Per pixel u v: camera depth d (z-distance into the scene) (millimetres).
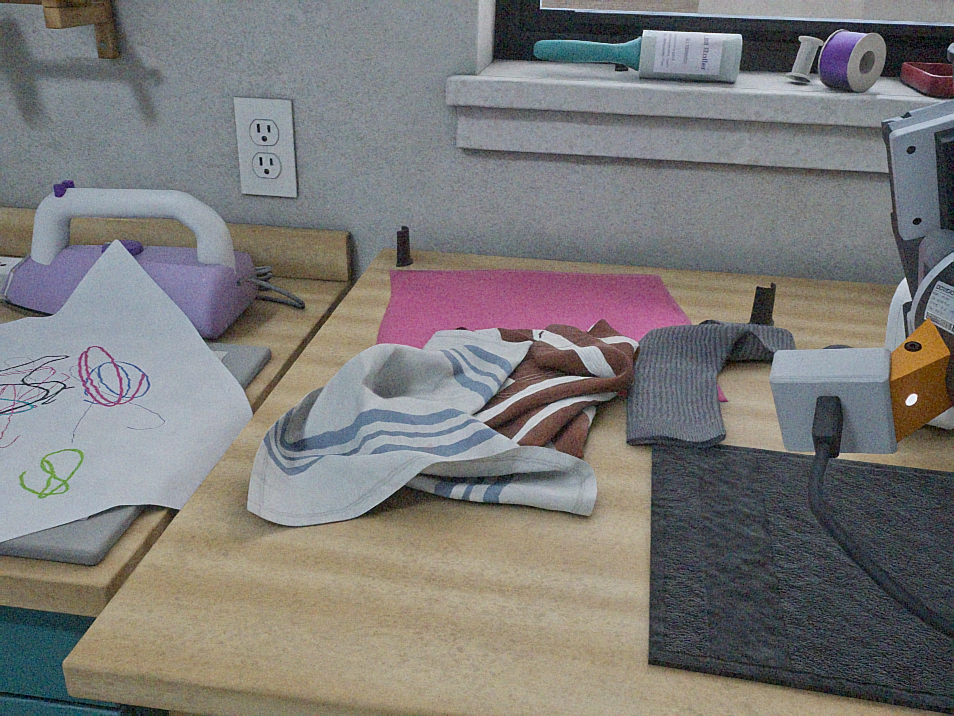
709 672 462
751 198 1016
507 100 980
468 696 445
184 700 455
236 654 466
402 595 511
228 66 1039
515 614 499
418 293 939
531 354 763
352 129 1049
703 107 954
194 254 955
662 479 622
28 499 649
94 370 840
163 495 670
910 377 285
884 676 460
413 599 508
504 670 461
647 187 1027
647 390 736
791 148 975
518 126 1007
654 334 832
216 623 487
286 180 1081
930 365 286
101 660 460
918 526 580
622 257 1066
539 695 447
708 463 642
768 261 1042
